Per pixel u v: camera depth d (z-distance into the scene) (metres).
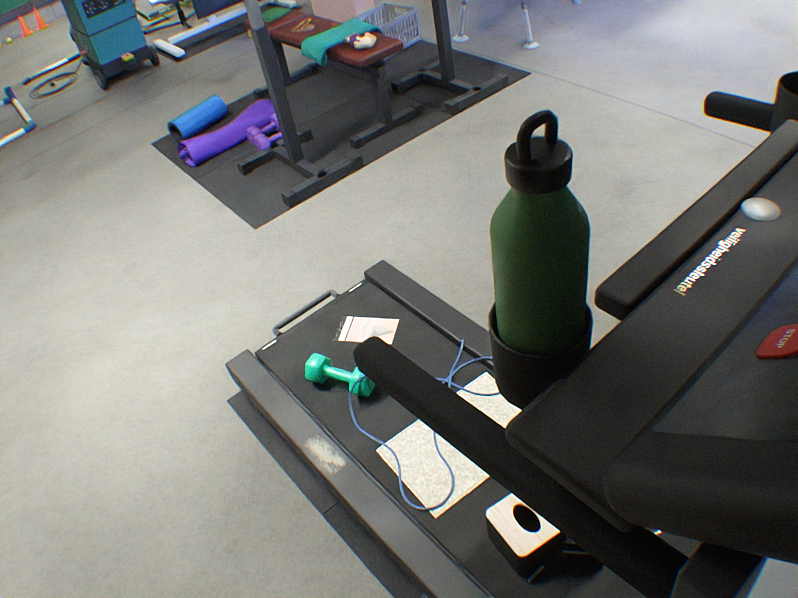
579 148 2.822
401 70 3.711
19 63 5.443
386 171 2.919
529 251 0.427
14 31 6.223
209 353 2.231
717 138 2.730
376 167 2.958
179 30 5.107
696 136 2.764
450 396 0.578
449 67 3.329
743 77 3.113
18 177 3.586
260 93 3.707
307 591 1.547
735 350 0.434
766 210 0.591
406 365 0.620
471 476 1.553
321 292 2.376
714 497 0.318
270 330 2.269
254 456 1.879
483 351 1.834
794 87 0.770
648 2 4.027
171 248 2.746
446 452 1.616
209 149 3.232
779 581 1.148
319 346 1.967
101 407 2.115
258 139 3.160
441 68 3.353
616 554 0.430
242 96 3.823
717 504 0.315
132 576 1.633
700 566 0.346
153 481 1.860
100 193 3.234
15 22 6.185
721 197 0.617
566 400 0.472
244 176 3.086
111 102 4.172
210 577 1.607
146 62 4.652
